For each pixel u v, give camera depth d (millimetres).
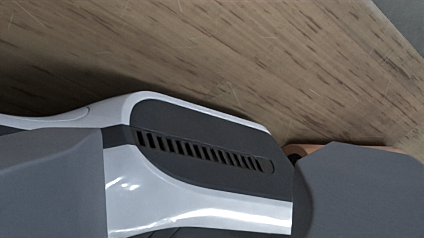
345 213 69
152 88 211
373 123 302
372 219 67
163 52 201
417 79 289
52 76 187
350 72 259
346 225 65
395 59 267
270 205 196
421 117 321
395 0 1795
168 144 184
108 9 178
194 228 175
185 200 169
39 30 172
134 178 161
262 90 241
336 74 255
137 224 160
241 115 247
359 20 234
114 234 156
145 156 167
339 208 70
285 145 281
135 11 183
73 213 98
